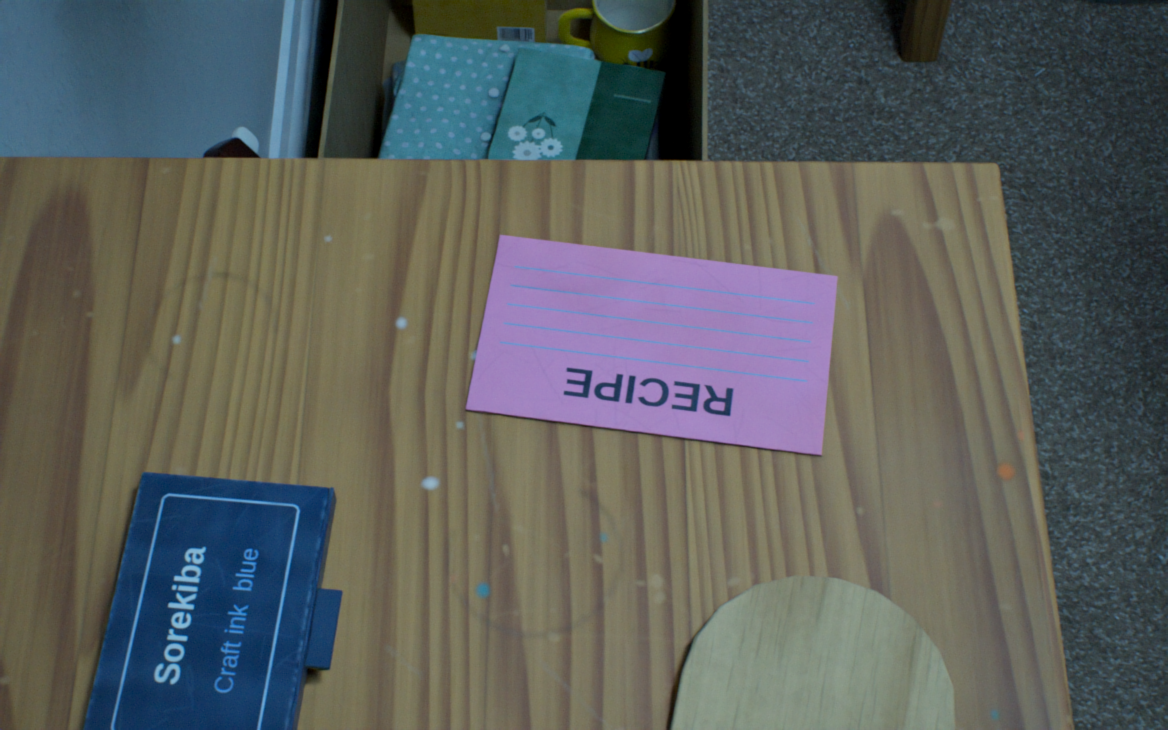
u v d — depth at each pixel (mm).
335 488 687
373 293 729
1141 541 1693
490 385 706
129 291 729
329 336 719
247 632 642
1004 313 725
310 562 655
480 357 712
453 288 730
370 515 682
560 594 667
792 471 691
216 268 734
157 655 638
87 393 706
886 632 651
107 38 1098
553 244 738
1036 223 1865
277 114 1716
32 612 663
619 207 749
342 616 662
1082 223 1865
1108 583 1673
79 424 700
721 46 1975
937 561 673
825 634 651
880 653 647
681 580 669
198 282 731
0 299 727
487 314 721
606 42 1892
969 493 687
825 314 722
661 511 683
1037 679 651
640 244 741
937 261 737
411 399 706
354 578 669
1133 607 1661
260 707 629
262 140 1655
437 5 1913
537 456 694
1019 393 708
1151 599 1665
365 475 690
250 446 696
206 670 635
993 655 656
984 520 681
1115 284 1829
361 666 653
